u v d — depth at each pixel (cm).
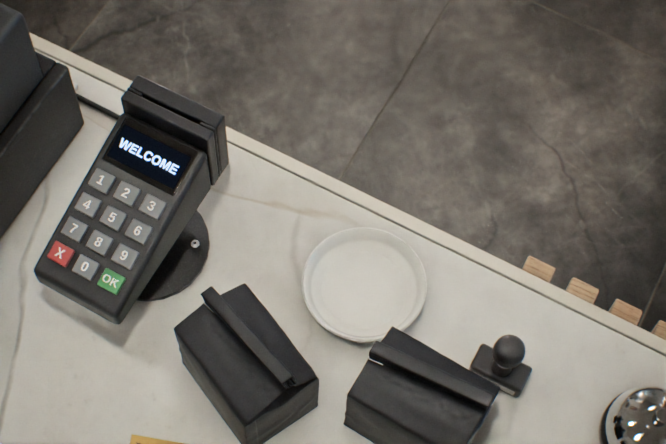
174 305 102.8
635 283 203.6
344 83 221.3
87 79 113.4
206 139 93.4
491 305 103.4
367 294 103.2
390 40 226.1
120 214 93.8
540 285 104.4
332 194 108.2
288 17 228.1
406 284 103.7
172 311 102.5
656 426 93.2
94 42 224.6
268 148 110.2
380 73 222.5
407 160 213.9
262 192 108.1
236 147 110.3
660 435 93.0
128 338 101.3
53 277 93.6
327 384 99.8
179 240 105.0
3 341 100.8
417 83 221.7
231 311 90.1
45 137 104.2
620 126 218.5
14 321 101.7
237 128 216.3
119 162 95.2
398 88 221.0
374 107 219.0
